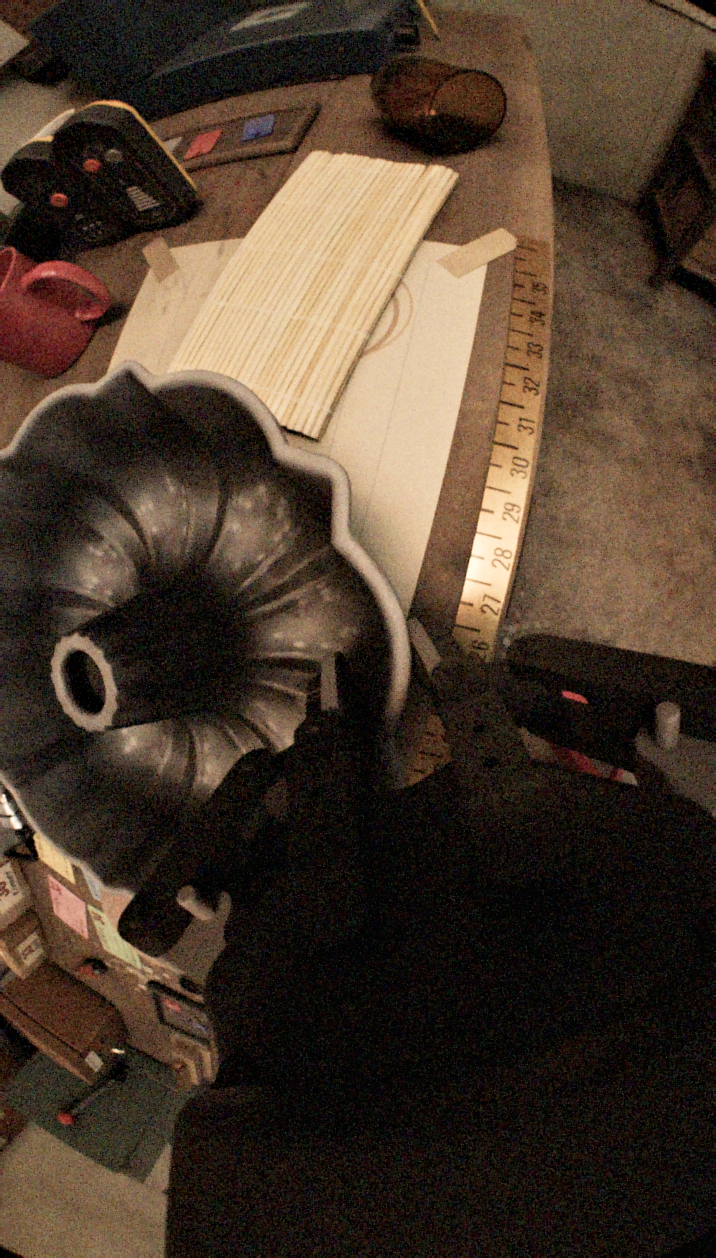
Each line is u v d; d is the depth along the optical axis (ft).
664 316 2.611
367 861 0.177
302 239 0.591
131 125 0.285
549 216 0.497
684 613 3.116
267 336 0.636
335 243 0.585
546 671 0.258
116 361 0.738
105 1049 1.084
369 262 0.572
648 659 0.211
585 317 2.864
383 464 0.665
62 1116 0.617
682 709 0.169
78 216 0.534
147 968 1.070
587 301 2.815
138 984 1.126
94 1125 0.682
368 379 0.646
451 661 0.315
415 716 0.717
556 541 3.325
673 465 2.932
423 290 0.595
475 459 0.633
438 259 0.574
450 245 0.562
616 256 2.577
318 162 0.530
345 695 0.374
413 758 0.729
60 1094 0.795
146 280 0.694
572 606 3.373
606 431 3.051
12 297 0.468
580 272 2.749
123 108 0.236
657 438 2.929
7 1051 0.953
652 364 2.786
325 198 0.562
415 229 0.545
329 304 0.605
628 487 3.089
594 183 2.220
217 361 0.659
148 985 1.048
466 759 0.202
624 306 2.718
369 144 0.526
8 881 1.049
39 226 0.529
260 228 0.596
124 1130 0.739
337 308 0.605
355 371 0.648
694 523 2.965
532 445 0.605
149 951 0.181
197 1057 1.107
